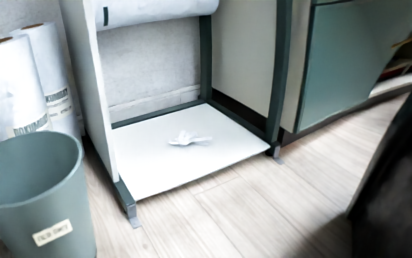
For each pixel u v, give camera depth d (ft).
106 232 2.281
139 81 3.657
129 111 3.804
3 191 1.983
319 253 1.591
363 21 2.019
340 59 2.181
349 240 1.609
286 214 2.006
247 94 3.128
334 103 2.505
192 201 2.414
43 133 1.960
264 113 2.908
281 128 2.712
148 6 2.525
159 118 3.570
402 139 1.323
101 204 2.590
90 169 3.101
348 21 1.959
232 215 2.167
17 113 2.102
